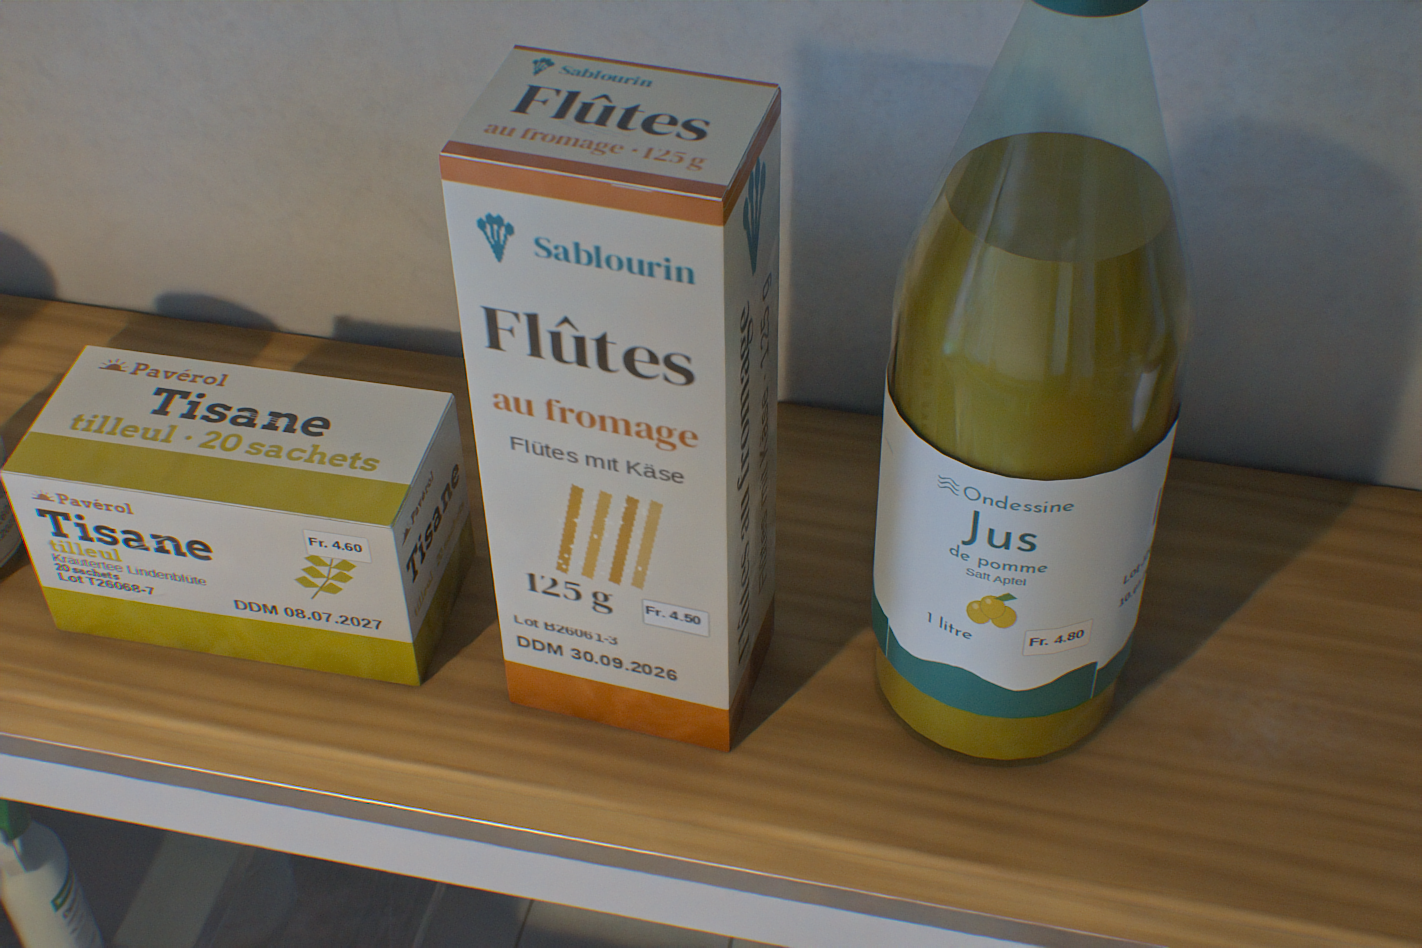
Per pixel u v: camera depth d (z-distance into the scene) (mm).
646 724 628
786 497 709
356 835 964
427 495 626
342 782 639
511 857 945
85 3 699
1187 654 651
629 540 570
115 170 750
